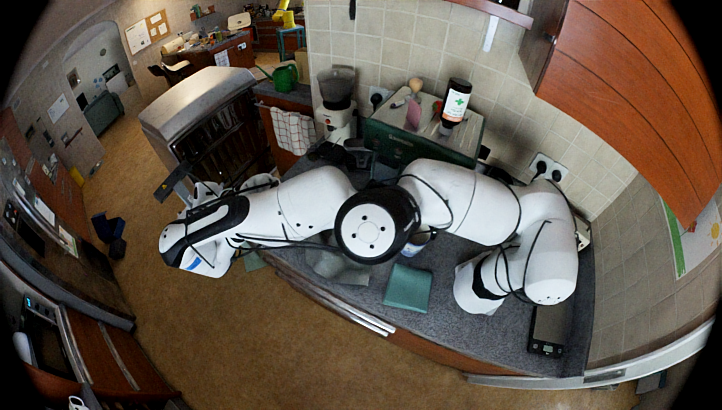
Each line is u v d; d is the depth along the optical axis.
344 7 0.578
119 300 1.006
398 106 0.564
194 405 0.858
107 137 2.659
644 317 0.202
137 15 1.614
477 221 0.316
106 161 2.214
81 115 1.574
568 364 0.406
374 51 0.670
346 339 1.257
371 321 0.777
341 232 0.299
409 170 0.350
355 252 0.296
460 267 0.641
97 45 2.390
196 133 1.114
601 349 0.314
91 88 3.023
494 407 0.933
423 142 0.494
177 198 1.820
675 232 0.165
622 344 0.240
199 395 0.915
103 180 1.970
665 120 0.101
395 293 0.598
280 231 0.373
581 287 0.542
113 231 1.537
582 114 0.227
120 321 0.907
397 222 0.287
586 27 0.133
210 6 2.765
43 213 0.467
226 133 1.345
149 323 1.130
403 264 0.658
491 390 1.012
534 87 0.268
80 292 0.583
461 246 0.693
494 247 0.690
